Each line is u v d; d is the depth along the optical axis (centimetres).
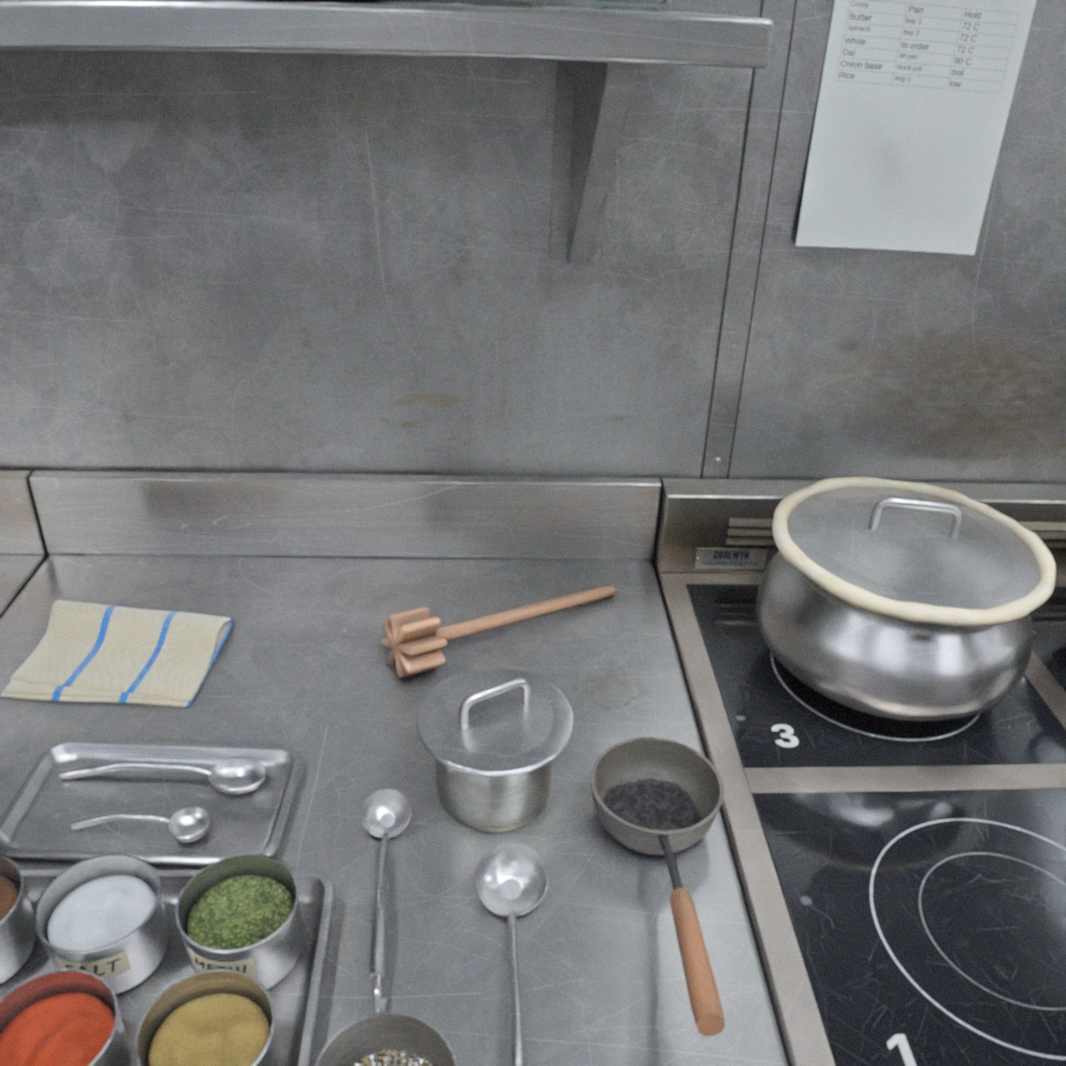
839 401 114.7
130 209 100.4
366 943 71.8
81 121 95.7
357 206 101.2
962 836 82.8
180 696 95.1
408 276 105.2
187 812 80.8
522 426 114.9
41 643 101.2
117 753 87.7
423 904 75.1
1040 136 99.7
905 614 84.1
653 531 120.0
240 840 79.9
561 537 120.1
